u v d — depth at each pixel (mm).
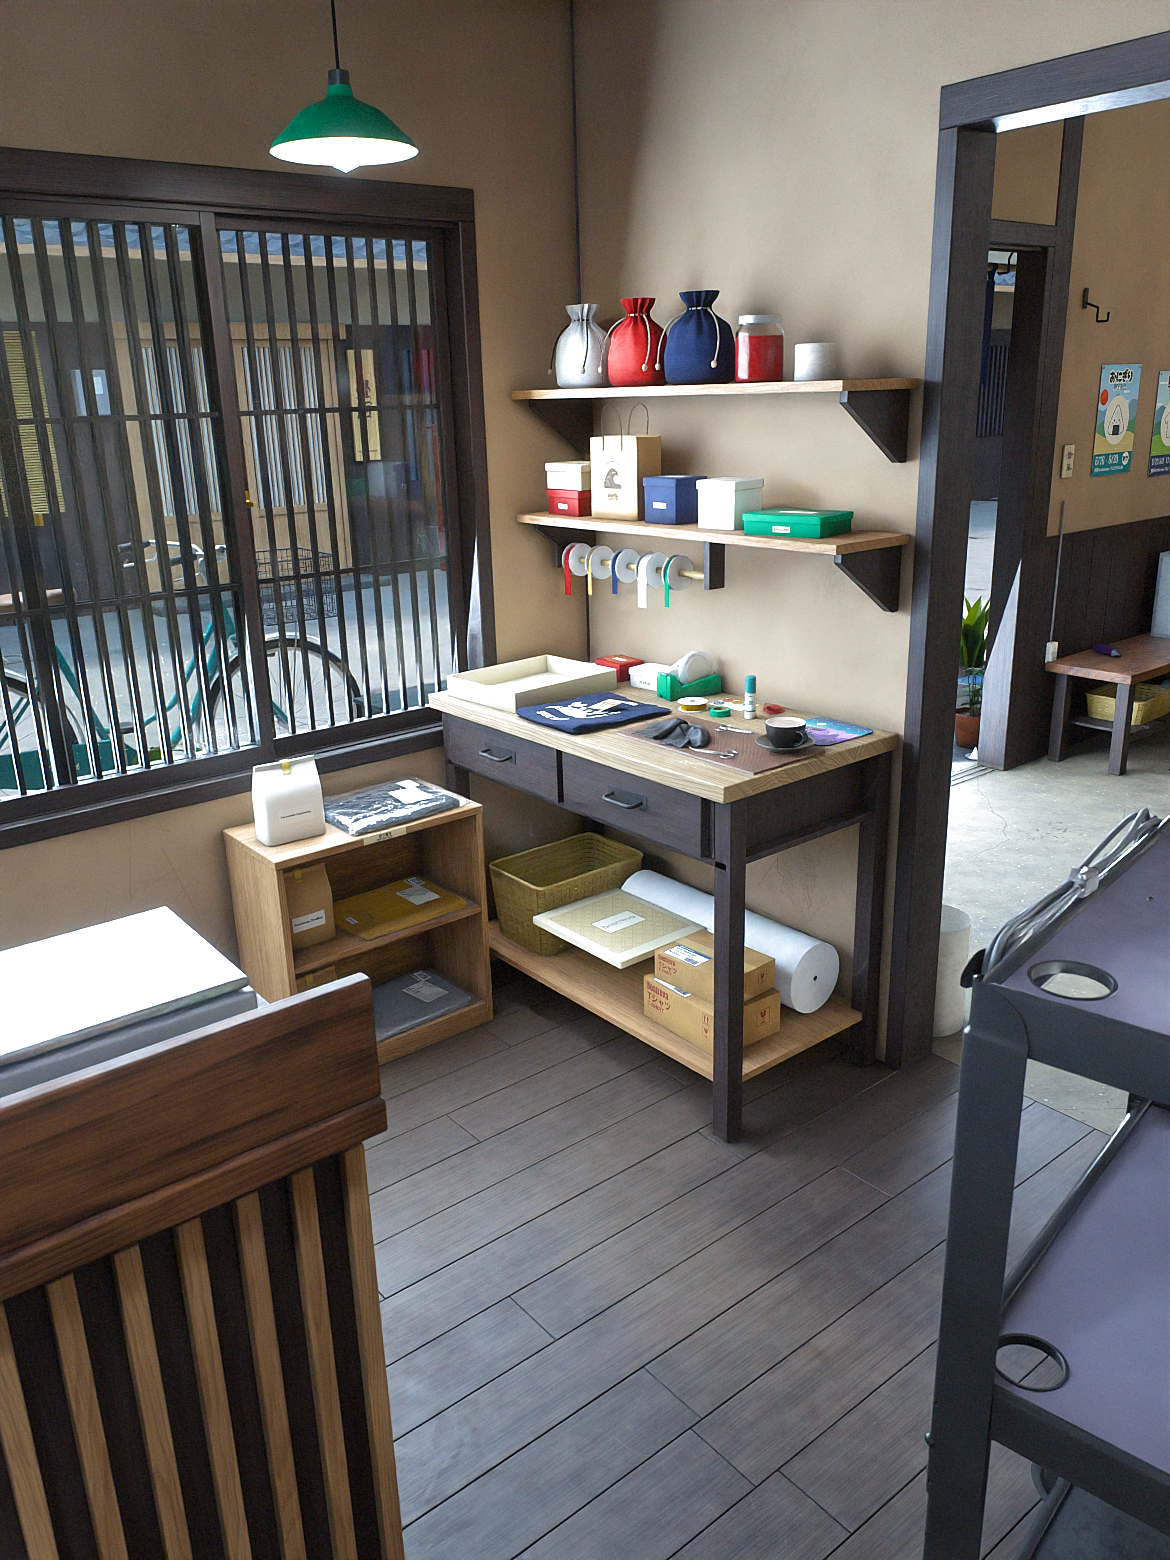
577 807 2650
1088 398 4631
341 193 2598
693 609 2975
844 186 2378
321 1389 1196
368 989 1110
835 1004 2795
